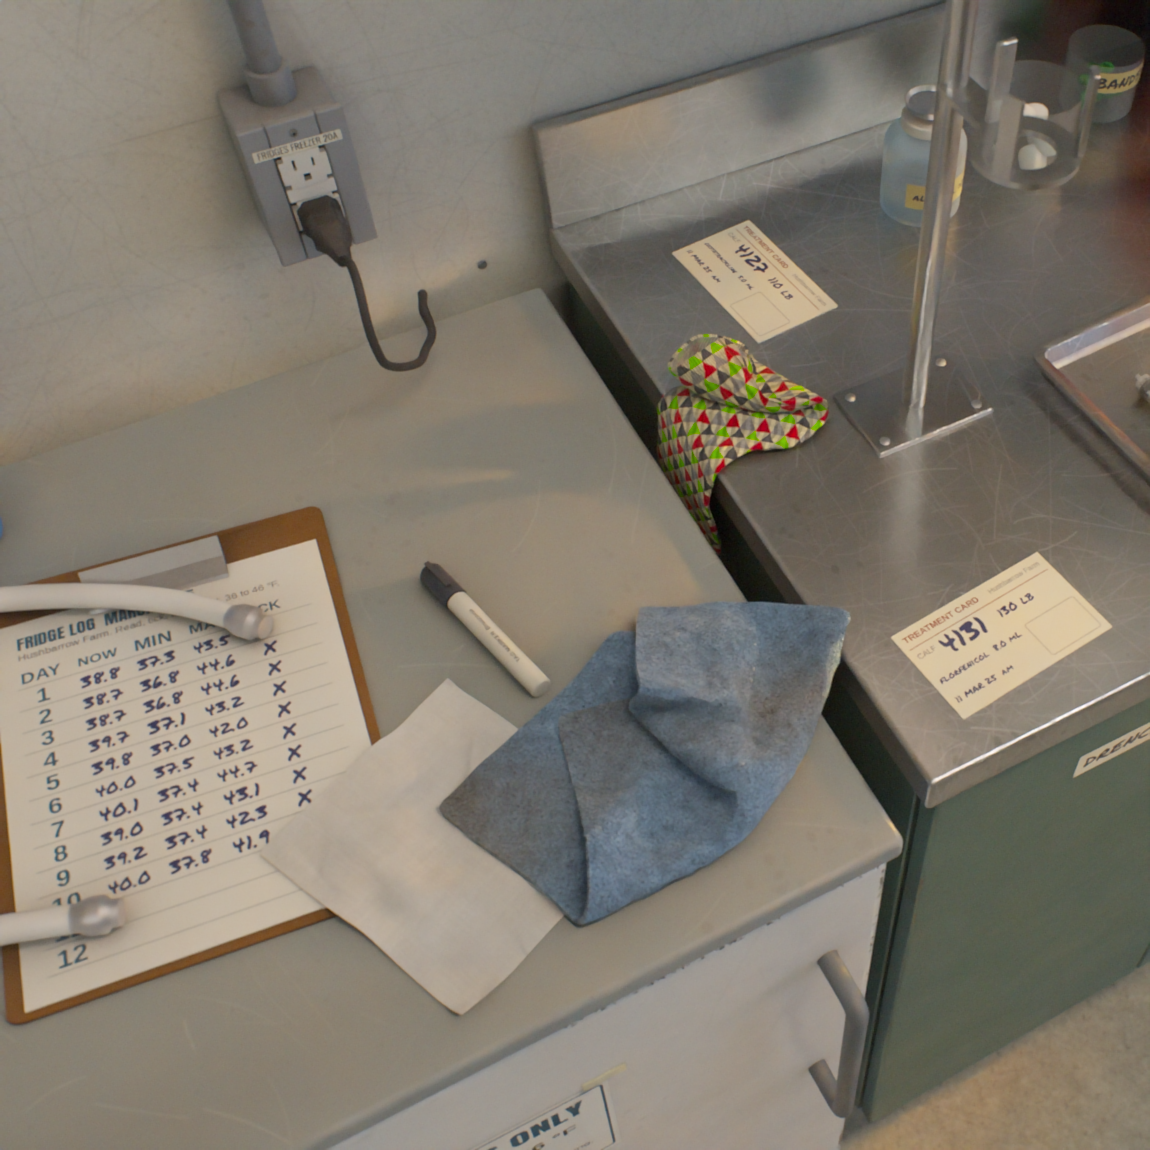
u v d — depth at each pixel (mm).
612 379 1227
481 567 982
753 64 1157
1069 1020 1679
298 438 1051
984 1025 1431
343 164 982
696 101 1151
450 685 915
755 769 857
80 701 904
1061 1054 1655
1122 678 917
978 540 984
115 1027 781
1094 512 1002
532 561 986
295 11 948
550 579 977
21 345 1026
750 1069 1067
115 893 825
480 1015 790
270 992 795
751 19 1138
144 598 933
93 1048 774
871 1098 1439
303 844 845
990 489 1013
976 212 1203
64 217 972
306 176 978
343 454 1042
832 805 875
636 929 823
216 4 919
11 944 806
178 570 963
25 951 802
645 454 1049
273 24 947
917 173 1141
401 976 803
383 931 816
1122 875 1269
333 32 972
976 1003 1346
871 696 905
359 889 828
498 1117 869
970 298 1136
